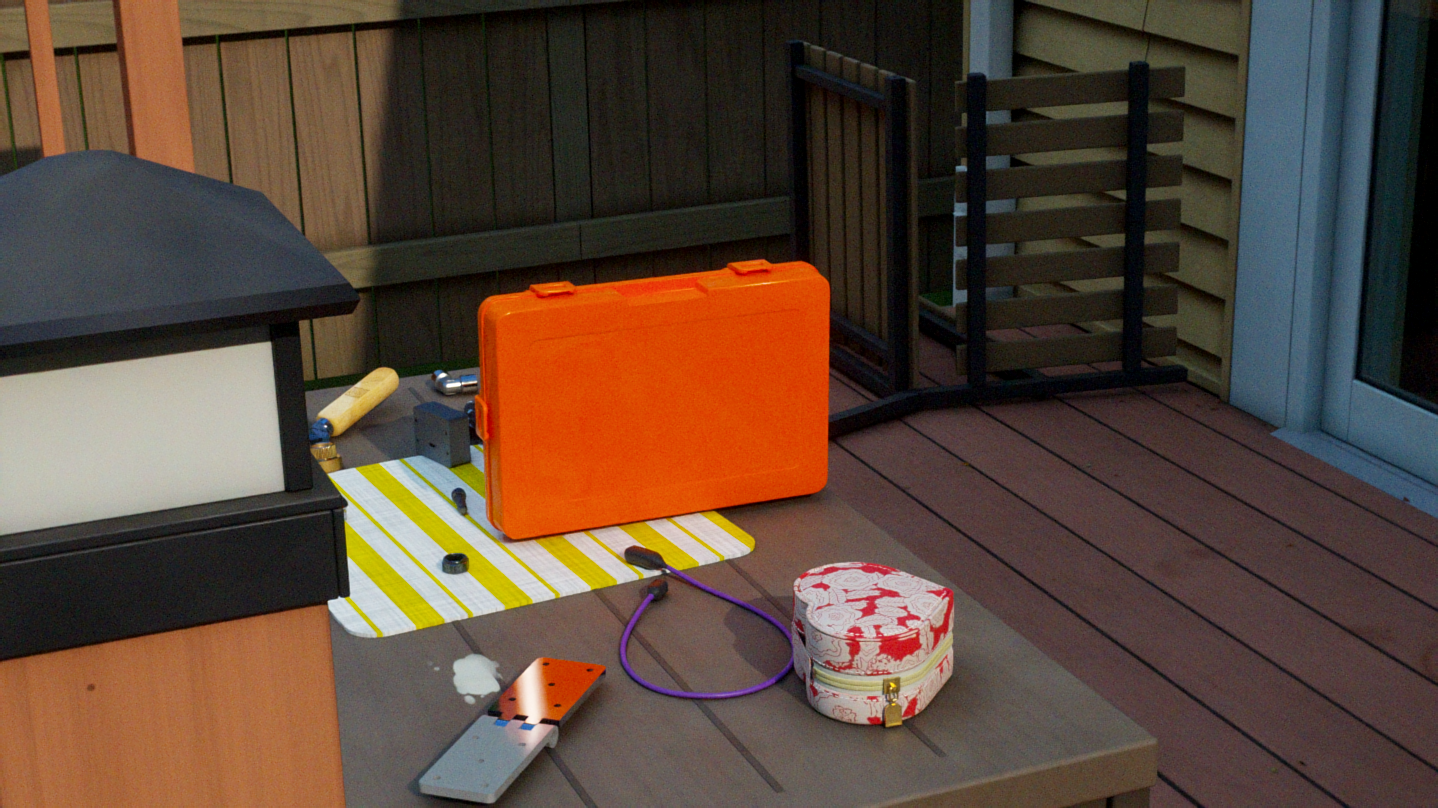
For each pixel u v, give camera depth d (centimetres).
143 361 54.3
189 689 56.9
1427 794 243.0
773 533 172.2
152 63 343.5
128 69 342.4
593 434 169.0
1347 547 309.3
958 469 341.8
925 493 332.4
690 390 171.1
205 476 55.8
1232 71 357.4
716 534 171.4
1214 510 323.4
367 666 151.1
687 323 169.3
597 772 136.1
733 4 523.2
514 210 517.5
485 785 132.1
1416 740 254.9
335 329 509.2
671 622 156.9
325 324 507.9
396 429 197.3
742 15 524.9
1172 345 374.0
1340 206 339.4
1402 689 267.3
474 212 513.8
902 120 353.0
